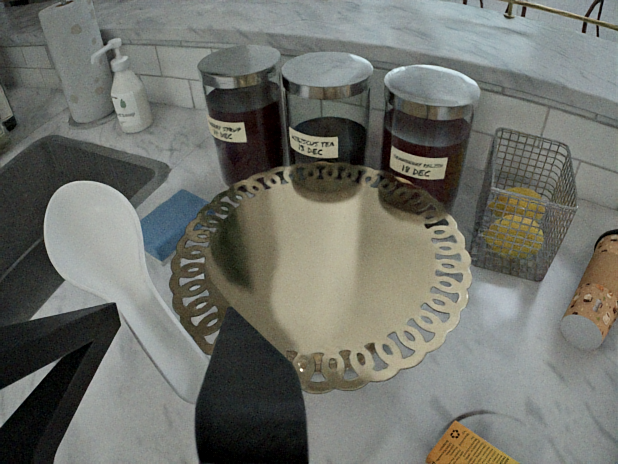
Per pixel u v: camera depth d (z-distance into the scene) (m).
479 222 0.492
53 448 0.099
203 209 0.469
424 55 0.584
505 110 0.594
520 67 0.547
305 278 0.390
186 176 0.701
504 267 0.509
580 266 0.516
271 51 0.572
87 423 0.393
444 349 0.447
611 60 0.603
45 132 0.875
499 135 0.627
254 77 0.526
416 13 0.737
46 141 0.841
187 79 0.839
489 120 0.618
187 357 0.129
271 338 0.346
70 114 0.928
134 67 0.881
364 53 0.625
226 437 0.065
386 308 0.362
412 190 0.475
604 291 0.407
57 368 0.115
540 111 0.566
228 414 0.067
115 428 0.391
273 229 0.439
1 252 0.802
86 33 0.746
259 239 0.430
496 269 0.524
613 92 0.502
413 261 0.400
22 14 1.207
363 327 0.349
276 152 0.627
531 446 0.354
